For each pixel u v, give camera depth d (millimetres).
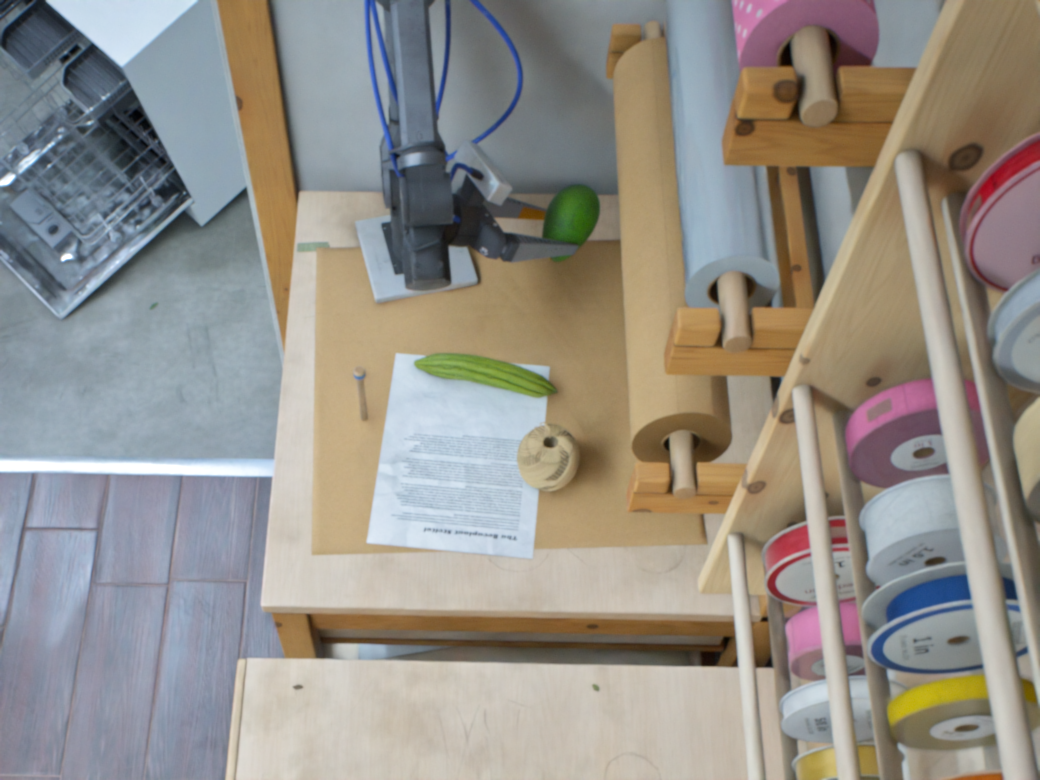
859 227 707
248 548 2501
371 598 1441
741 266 984
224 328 2737
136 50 2387
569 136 1669
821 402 862
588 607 1433
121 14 2419
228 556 2494
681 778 1345
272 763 1357
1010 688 521
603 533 1474
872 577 806
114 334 2733
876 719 775
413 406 1554
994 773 666
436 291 1627
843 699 746
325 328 1607
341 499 1498
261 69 1564
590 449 1524
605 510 1488
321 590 1446
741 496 985
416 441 1531
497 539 1472
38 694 2371
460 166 1365
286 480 1511
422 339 1598
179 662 2396
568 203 1508
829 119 765
